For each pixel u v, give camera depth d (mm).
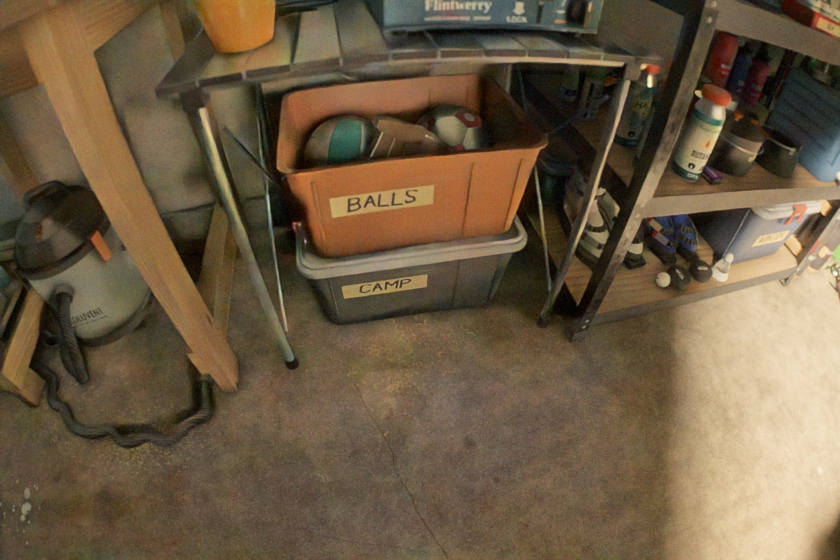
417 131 862
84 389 928
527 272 1235
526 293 1181
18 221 985
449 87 1015
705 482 789
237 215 660
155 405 920
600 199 1074
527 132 845
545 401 957
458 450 880
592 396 962
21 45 322
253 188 1256
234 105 1044
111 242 896
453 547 738
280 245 1304
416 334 1087
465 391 979
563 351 1051
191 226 1279
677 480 801
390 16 498
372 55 483
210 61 497
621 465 840
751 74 1091
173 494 776
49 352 996
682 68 530
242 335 1074
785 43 497
